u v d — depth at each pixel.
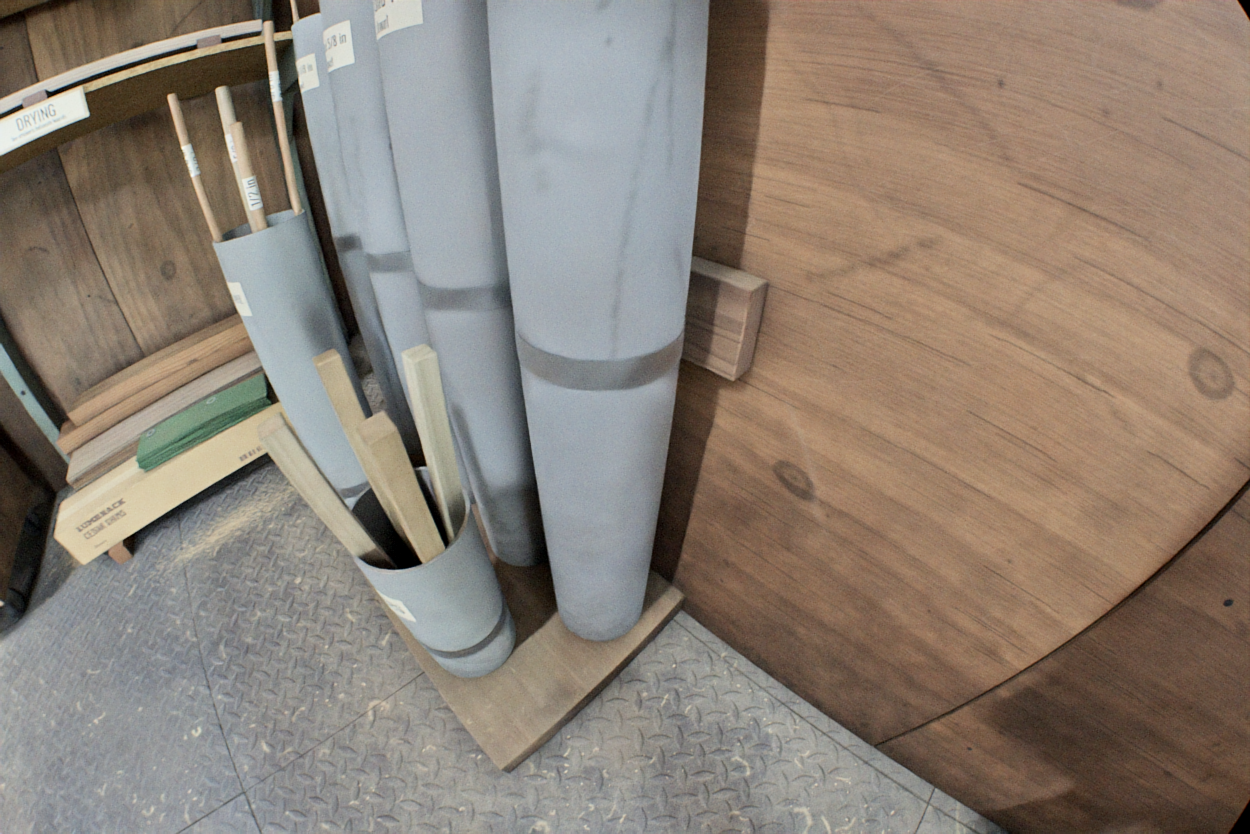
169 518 0.637
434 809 0.352
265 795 0.324
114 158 0.527
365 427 0.214
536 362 0.250
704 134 0.245
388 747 0.403
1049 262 0.138
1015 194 0.138
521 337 0.254
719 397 0.346
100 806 0.229
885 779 0.350
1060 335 0.146
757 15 0.180
